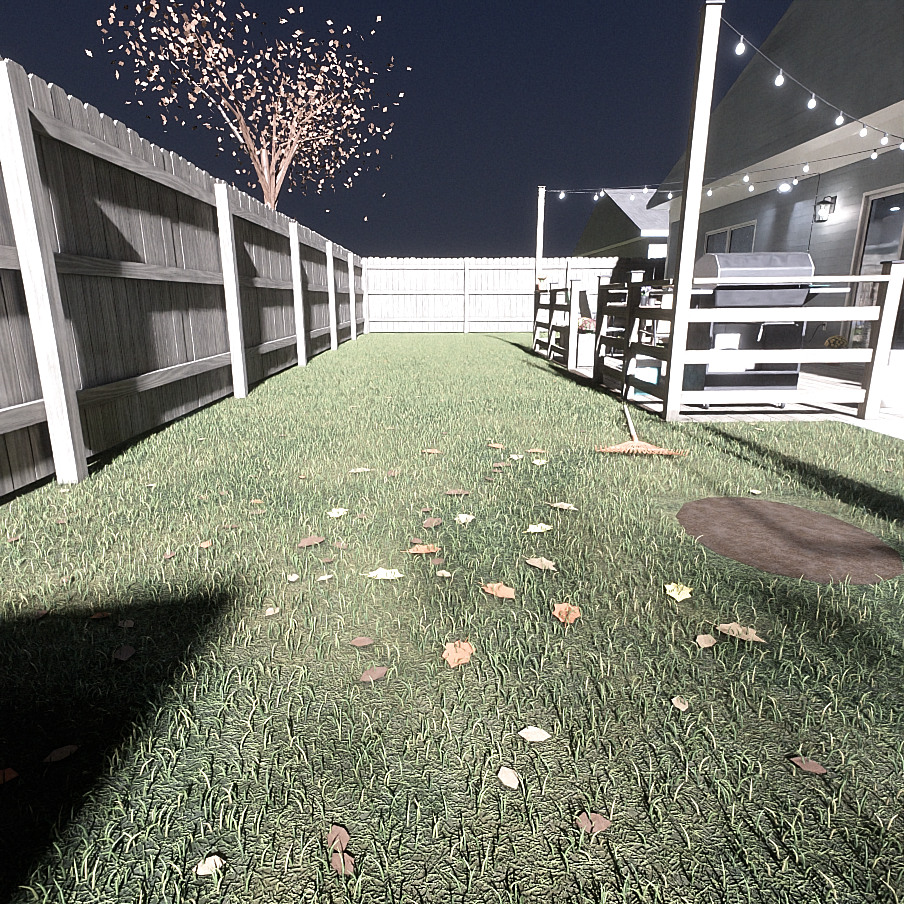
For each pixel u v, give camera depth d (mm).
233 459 3291
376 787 1089
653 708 1298
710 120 10748
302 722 1255
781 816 1008
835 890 919
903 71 6446
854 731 1242
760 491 2711
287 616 1636
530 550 2098
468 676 1402
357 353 9654
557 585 1843
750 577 1903
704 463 3204
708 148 10811
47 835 1011
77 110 3145
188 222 4469
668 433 3912
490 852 967
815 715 1286
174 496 2680
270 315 6606
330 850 956
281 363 7056
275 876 932
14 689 1377
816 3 7889
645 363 5358
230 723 1255
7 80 2470
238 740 1208
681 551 2093
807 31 8055
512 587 1830
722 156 10290
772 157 8855
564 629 1600
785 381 4635
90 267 3144
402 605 1724
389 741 1201
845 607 1727
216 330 4992
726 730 1237
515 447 3535
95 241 3270
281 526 2323
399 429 4041
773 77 8811
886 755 1181
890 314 4129
